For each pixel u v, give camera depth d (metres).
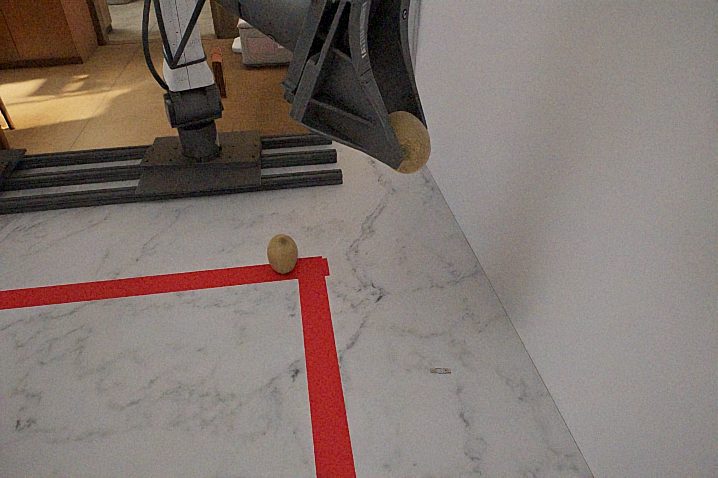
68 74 3.330
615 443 0.390
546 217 0.468
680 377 0.314
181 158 0.803
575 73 0.396
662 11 0.297
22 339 0.543
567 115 0.415
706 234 0.283
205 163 0.792
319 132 0.340
